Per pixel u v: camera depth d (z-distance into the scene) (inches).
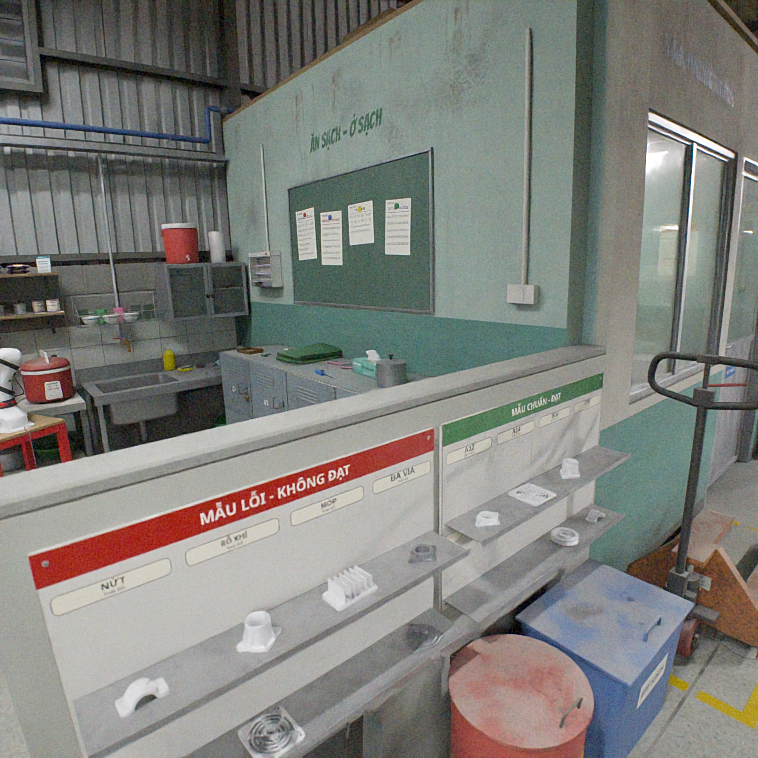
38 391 111.65
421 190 86.43
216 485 35.06
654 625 57.54
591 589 64.90
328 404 44.62
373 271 100.37
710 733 59.98
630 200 68.52
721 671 69.65
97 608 30.39
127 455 33.39
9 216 118.44
